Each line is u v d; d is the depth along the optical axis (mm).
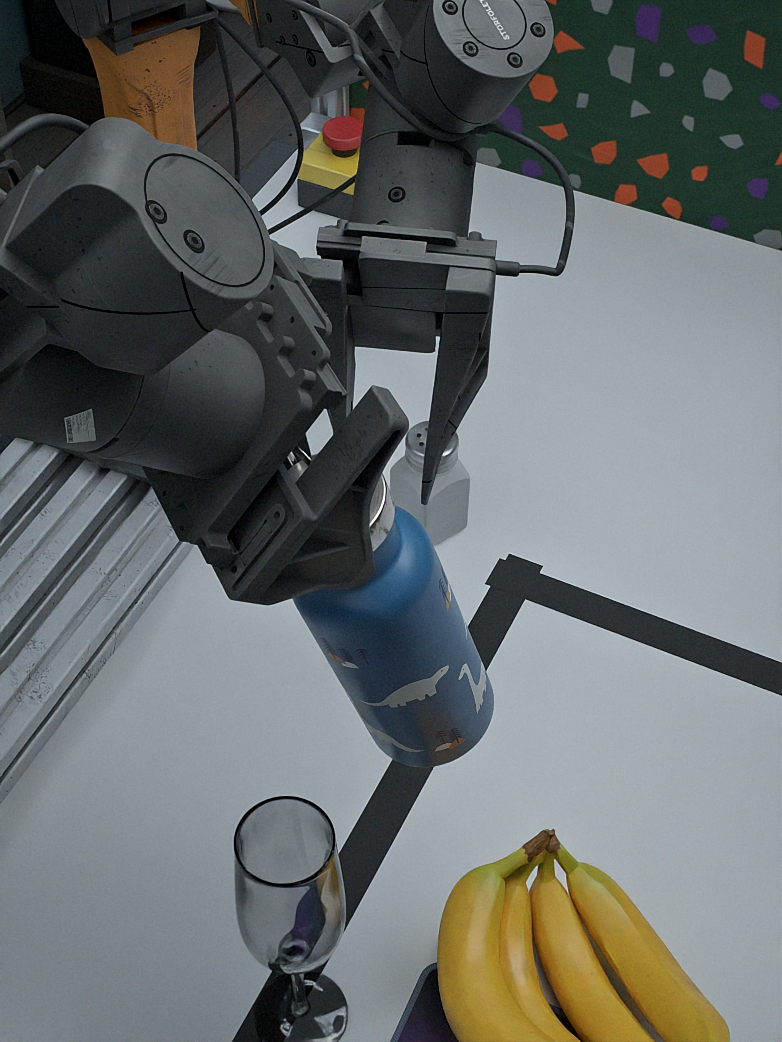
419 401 1298
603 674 1112
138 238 462
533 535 1200
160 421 544
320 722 1083
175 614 1146
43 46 3022
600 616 1147
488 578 1171
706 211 1444
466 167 726
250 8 772
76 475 1185
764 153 1373
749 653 1125
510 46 664
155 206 466
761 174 1389
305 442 682
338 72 737
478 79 661
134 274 467
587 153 1459
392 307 721
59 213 464
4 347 503
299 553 603
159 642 1129
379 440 562
